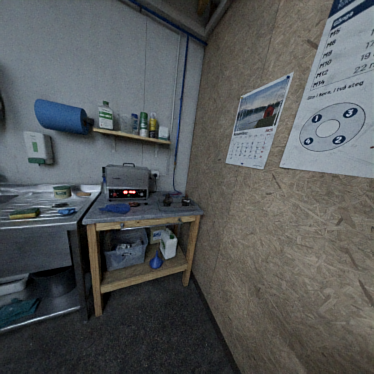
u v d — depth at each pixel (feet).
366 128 1.183
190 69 3.995
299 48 1.680
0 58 2.584
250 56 2.392
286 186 1.799
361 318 1.198
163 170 4.630
